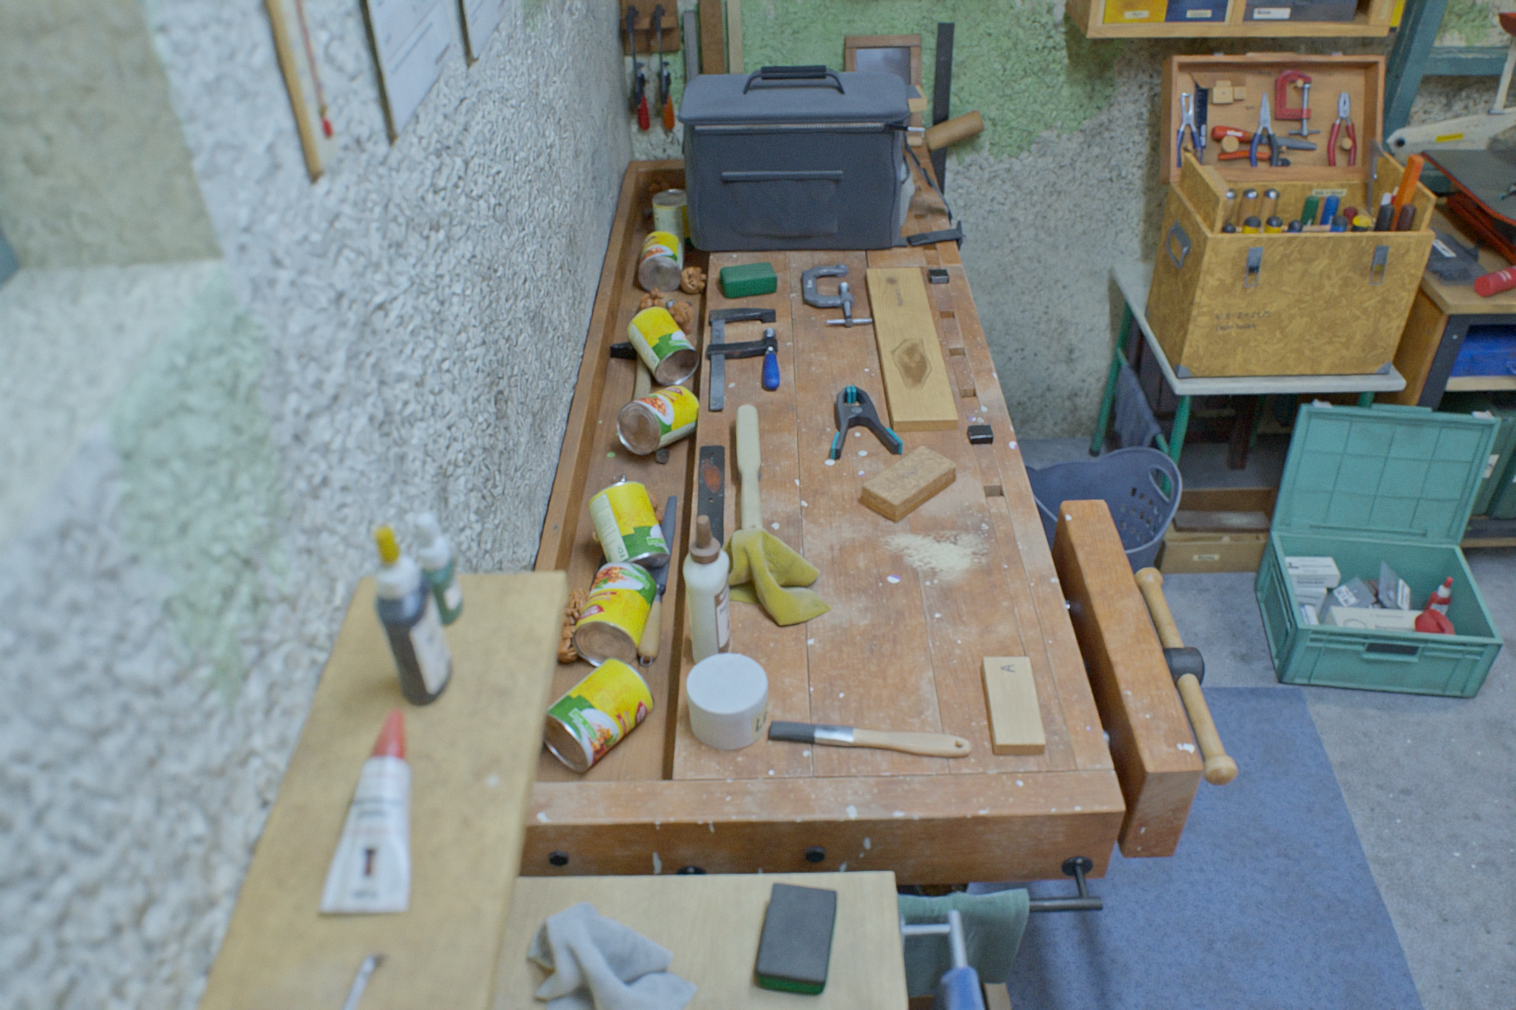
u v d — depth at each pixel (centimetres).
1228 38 237.4
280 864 62.8
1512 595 250.6
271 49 68.8
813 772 113.9
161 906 54.4
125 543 52.5
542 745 125.1
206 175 61.2
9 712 43.9
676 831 110.8
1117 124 249.5
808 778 113.3
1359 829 204.8
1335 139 226.5
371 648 75.9
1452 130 231.1
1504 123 229.9
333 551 77.7
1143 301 249.8
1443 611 238.7
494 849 63.3
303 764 68.3
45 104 58.1
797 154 190.3
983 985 178.5
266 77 68.5
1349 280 210.8
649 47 237.2
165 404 56.3
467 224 114.1
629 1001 91.5
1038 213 262.8
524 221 141.0
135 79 57.3
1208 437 287.7
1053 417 298.6
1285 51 238.7
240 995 56.7
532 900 103.3
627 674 123.0
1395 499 237.3
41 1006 44.8
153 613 54.7
